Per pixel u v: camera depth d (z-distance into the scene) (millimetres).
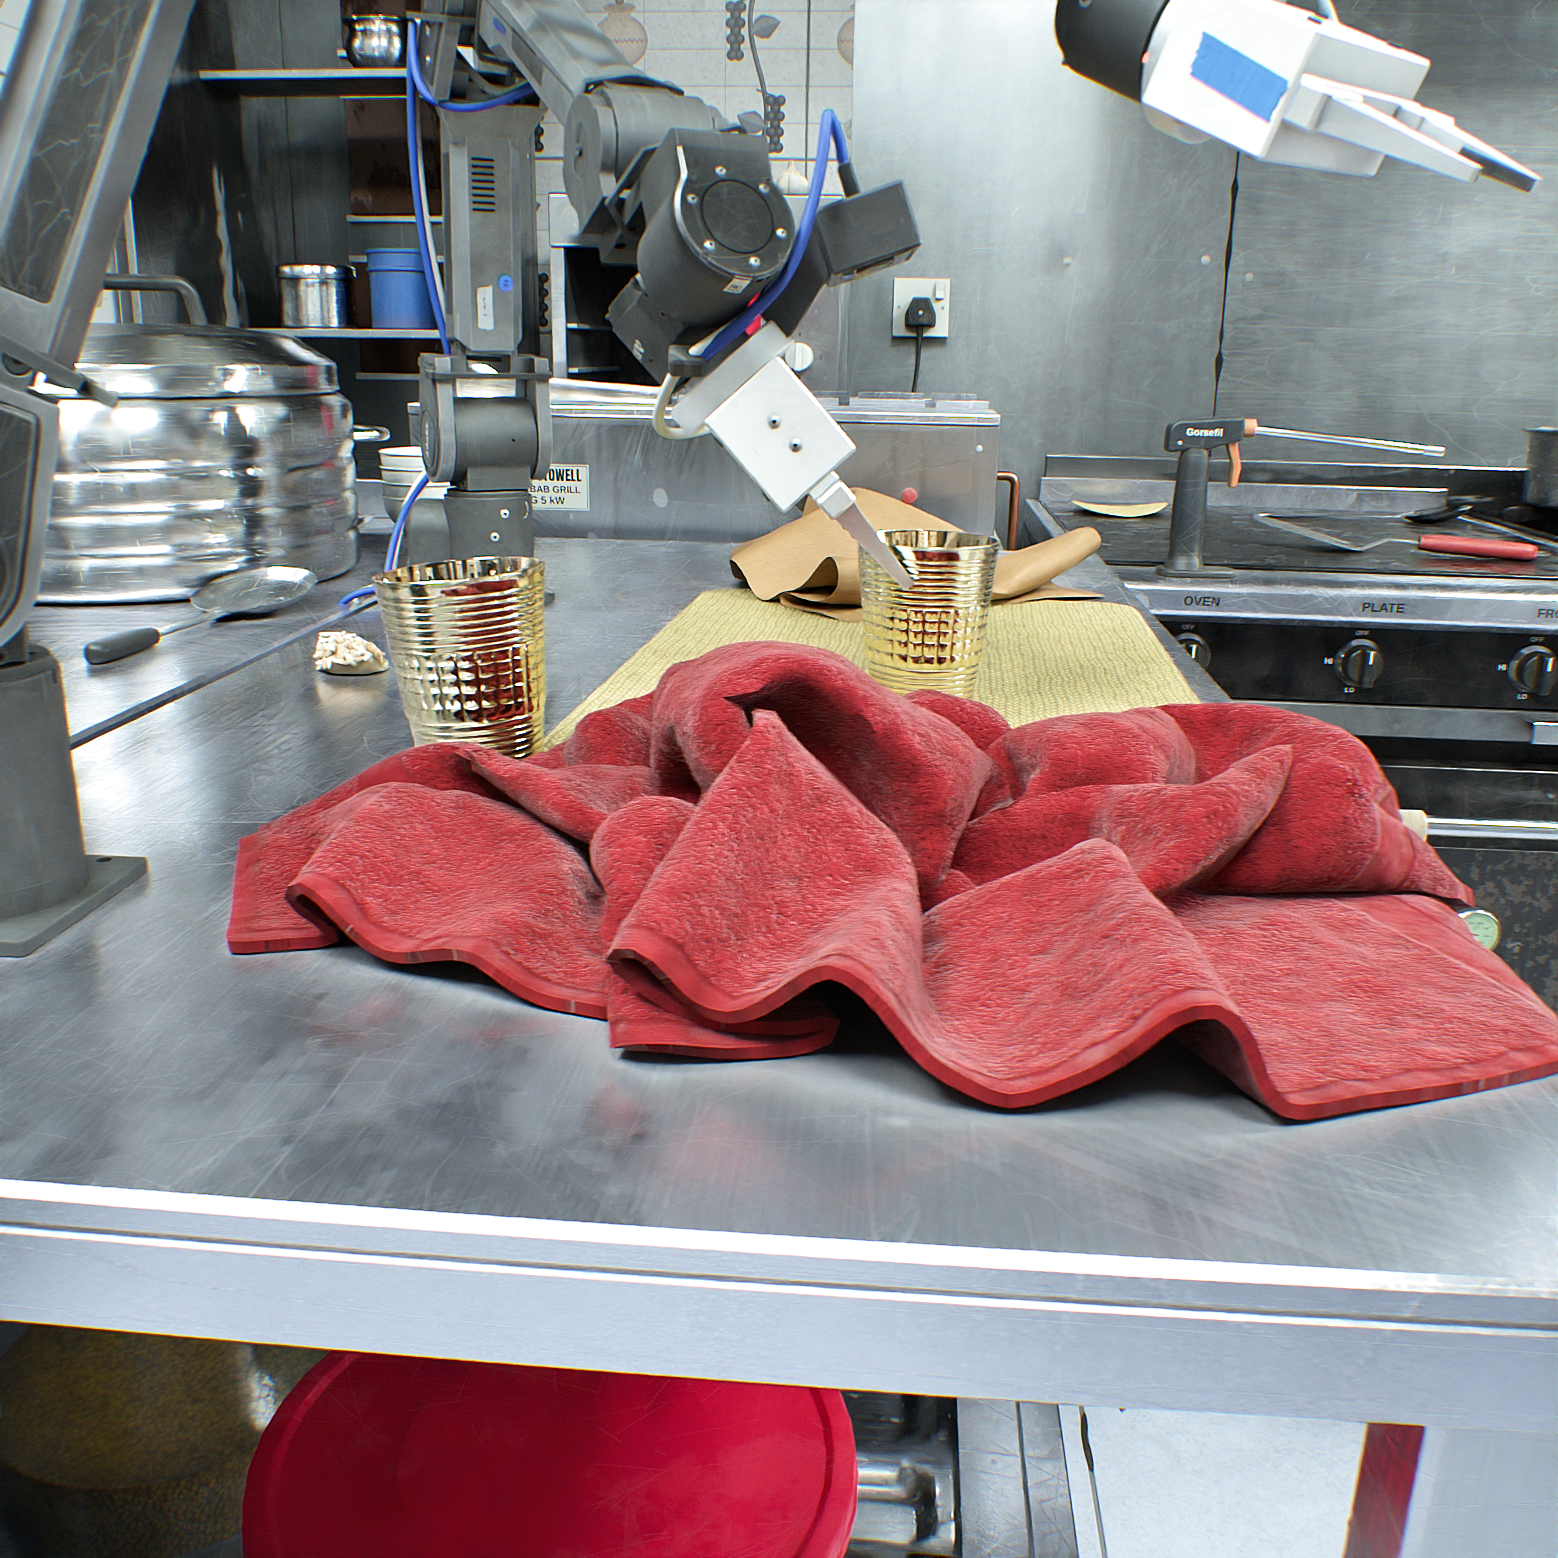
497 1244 317
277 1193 324
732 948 398
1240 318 2235
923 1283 310
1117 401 2287
